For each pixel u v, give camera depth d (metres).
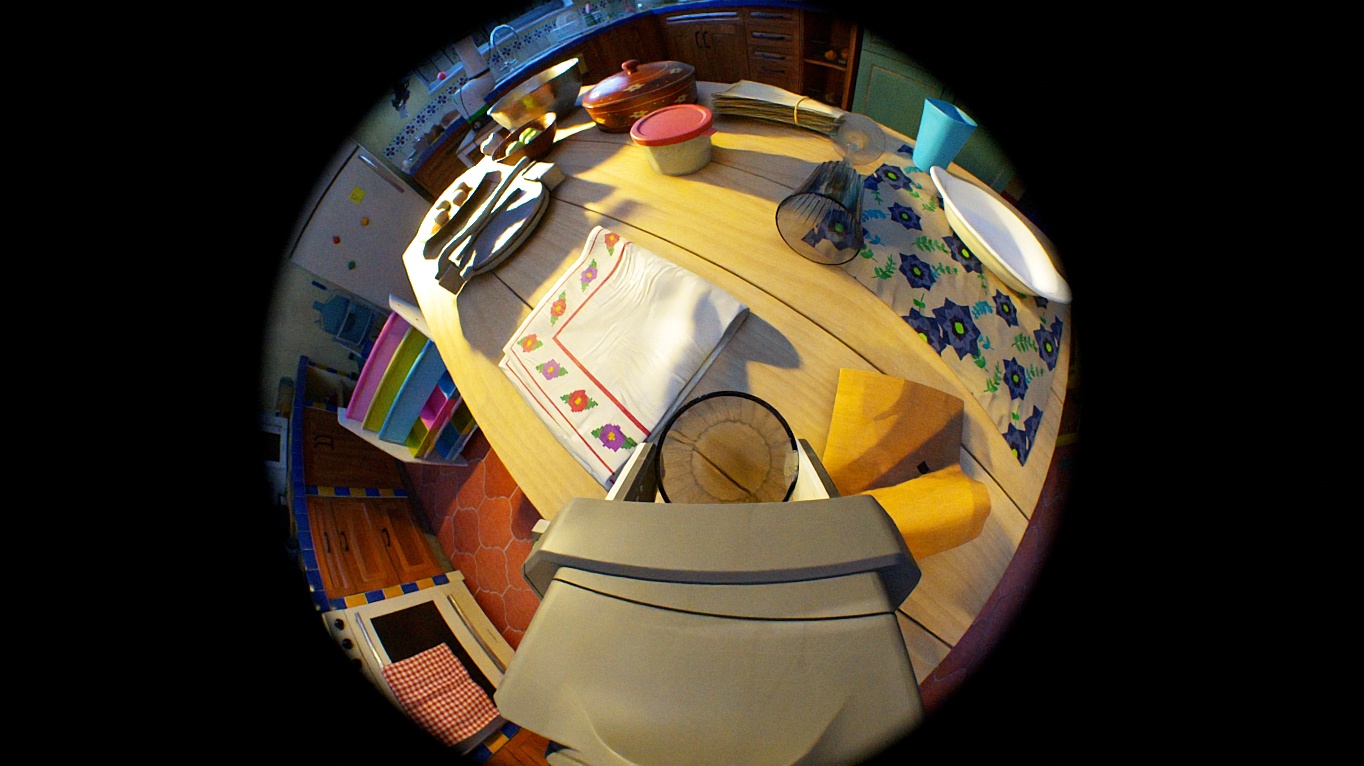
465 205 0.419
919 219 0.210
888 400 0.173
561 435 0.252
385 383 0.799
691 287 0.234
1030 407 0.141
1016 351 0.155
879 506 0.063
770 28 0.761
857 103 0.944
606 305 0.271
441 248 0.435
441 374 0.974
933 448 0.170
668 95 0.294
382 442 0.867
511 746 0.492
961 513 0.113
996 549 0.128
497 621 1.084
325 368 1.205
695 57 1.224
